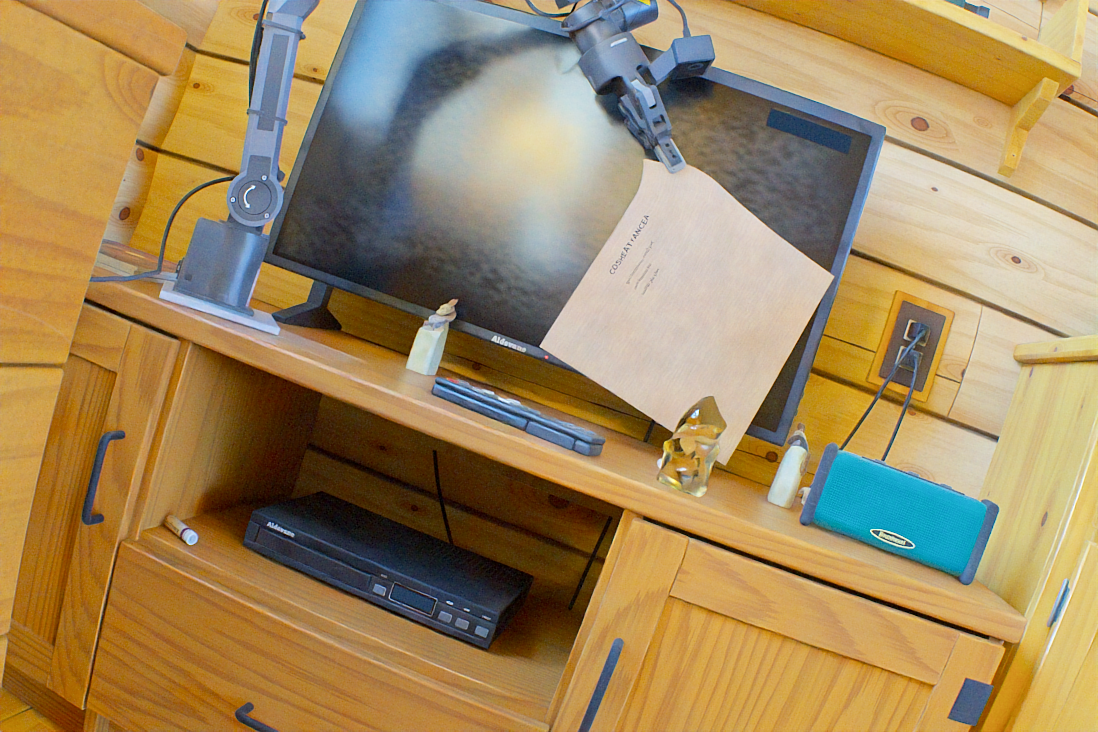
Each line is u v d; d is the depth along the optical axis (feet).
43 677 3.275
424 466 4.769
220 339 3.166
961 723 2.744
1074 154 4.226
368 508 4.810
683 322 3.805
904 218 4.385
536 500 4.669
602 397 4.636
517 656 3.450
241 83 4.957
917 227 4.377
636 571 2.918
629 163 4.021
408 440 4.763
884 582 2.817
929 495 3.121
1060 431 3.475
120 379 3.206
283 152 4.897
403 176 4.177
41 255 1.479
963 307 4.380
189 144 5.018
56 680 3.264
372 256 4.197
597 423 4.683
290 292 4.904
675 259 3.769
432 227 4.155
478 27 4.128
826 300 3.890
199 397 3.421
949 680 2.755
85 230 1.578
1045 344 3.811
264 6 3.358
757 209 3.935
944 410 4.403
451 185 4.142
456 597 3.384
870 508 3.178
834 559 2.844
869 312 4.415
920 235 4.380
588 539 4.656
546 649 3.636
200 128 4.980
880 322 4.405
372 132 4.202
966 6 3.782
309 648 3.088
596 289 3.721
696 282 3.797
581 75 4.054
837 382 4.511
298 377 3.119
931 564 3.118
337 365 3.204
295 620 3.140
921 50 4.120
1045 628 3.100
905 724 2.798
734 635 2.891
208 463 3.662
